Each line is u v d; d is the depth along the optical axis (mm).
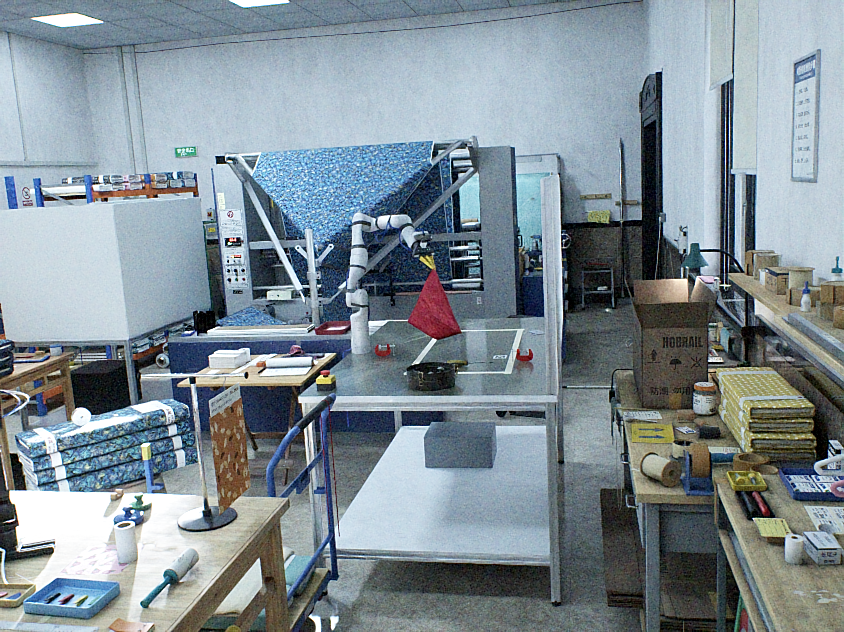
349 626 3334
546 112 10565
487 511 3825
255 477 5104
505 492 4039
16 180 10253
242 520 2483
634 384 3756
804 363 2925
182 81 11473
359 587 3649
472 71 10658
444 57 10698
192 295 6353
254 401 5709
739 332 3848
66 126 11275
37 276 5482
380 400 3364
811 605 1686
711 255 5505
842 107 2532
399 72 10849
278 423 5703
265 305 7412
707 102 5339
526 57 10492
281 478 5060
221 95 11397
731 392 2941
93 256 5376
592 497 4490
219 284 11896
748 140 4122
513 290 6934
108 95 11733
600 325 9325
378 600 3526
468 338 4431
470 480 4224
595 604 3391
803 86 2940
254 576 3219
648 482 2593
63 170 11188
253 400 5709
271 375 4923
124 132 11787
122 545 2234
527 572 3695
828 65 2665
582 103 10457
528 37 10444
